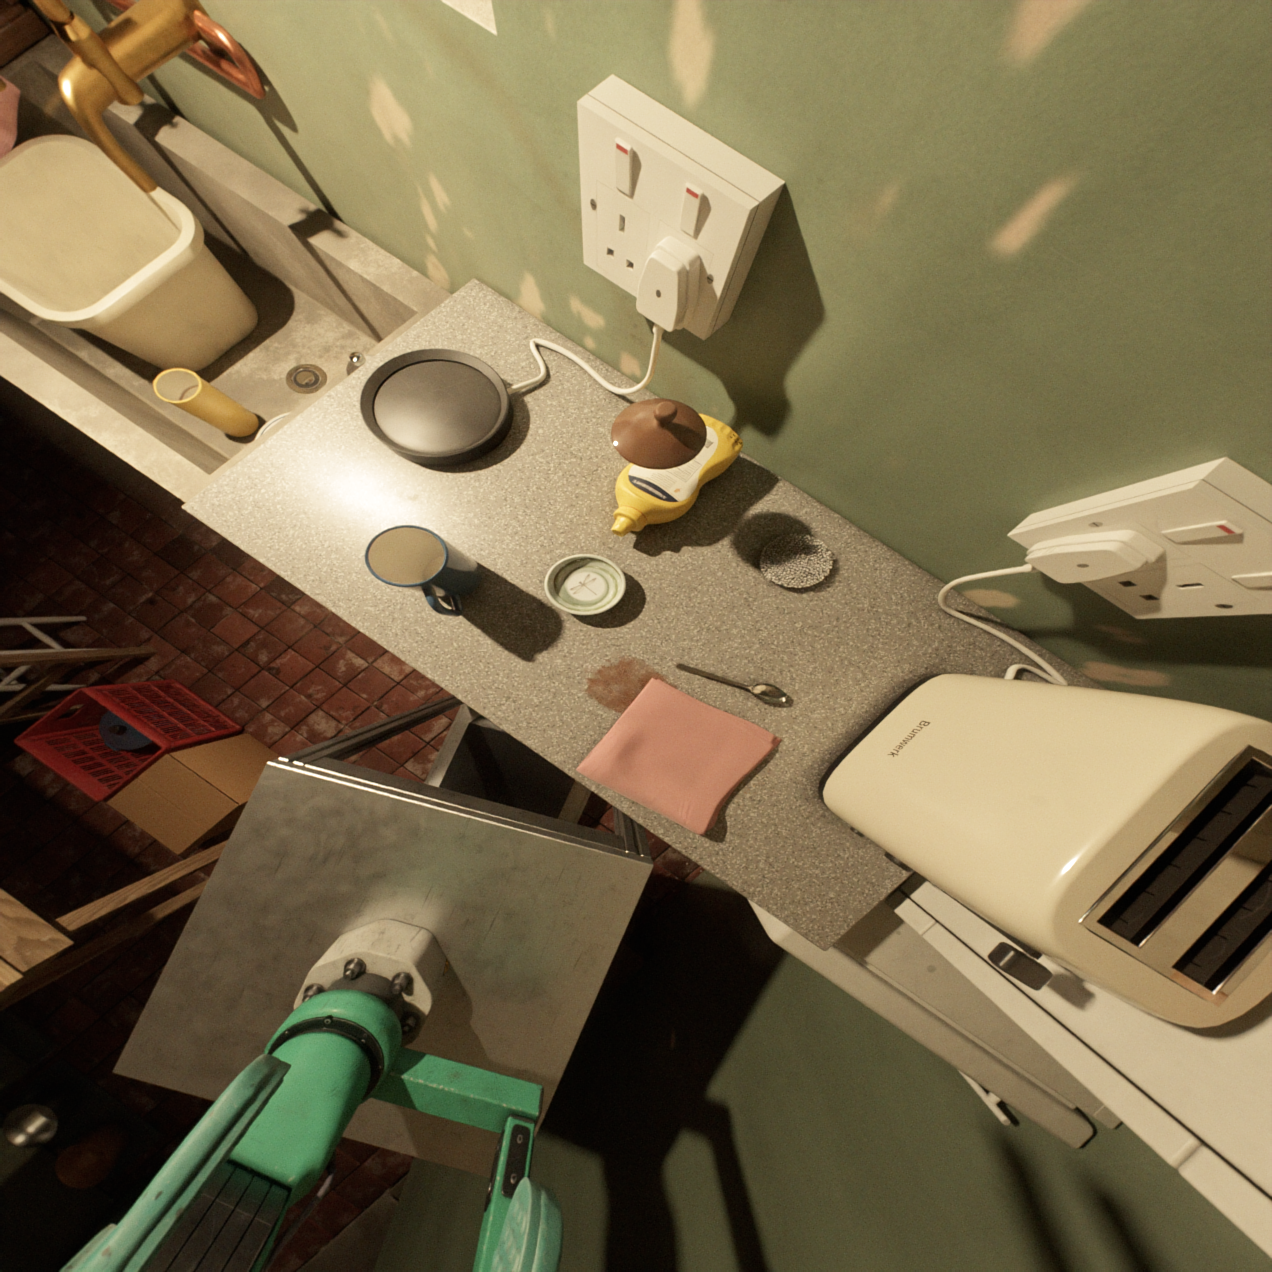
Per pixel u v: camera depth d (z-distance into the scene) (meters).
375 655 1.292
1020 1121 0.479
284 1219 1.193
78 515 1.316
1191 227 0.143
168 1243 0.218
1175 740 0.205
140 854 1.255
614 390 0.391
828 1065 0.647
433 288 0.461
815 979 0.768
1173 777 0.196
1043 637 0.382
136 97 0.333
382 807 0.449
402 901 0.443
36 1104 1.149
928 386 0.243
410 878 0.445
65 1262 1.079
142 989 1.230
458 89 0.255
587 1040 1.025
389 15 0.240
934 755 0.298
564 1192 0.765
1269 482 0.190
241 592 1.303
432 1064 0.365
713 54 0.175
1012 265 0.177
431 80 0.260
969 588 0.384
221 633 1.295
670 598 0.392
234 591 1.303
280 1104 0.288
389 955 0.398
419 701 1.284
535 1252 0.076
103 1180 1.198
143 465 0.447
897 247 0.195
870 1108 0.574
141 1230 0.066
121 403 0.509
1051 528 0.251
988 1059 0.428
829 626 0.391
